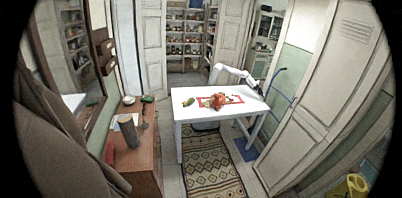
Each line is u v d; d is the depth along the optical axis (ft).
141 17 5.315
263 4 9.310
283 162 3.451
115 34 5.416
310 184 3.551
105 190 1.011
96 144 2.117
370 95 1.525
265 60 11.241
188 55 11.207
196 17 10.140
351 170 3.260
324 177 3.073
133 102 3.562
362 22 1.380
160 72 7.454
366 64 1.458
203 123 6.153
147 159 2.296
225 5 6.331
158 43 6.507
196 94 4.710
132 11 5.108
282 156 3.505
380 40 1.174
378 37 1.186
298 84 4.216
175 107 3.983
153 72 7.141
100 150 2.229
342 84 1.929
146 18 5.511
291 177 3.097
